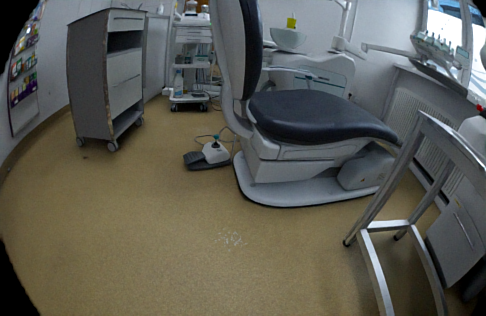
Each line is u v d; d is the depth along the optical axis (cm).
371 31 160.2
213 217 79.5
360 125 74.8
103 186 77.8
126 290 43.3
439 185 56.1
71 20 84.6
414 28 144.0
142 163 99.0
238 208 86.3
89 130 91.5
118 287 42.9
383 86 195.7
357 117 79.4
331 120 74.9
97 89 78.0
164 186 88.5
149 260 56.1
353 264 66.9
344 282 59.7
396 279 58.4
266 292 55.3
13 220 28.5
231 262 63.5
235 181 101.2
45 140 91.7
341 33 111.9
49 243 39.8
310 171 89.4
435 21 108.7
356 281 59.8
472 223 41.3
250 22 43.8
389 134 83.9
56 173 72.0
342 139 75.5
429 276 46.1
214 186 95.4
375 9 143.2
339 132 72.9
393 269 63.3
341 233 81.1
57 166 76.5
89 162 88.5
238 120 82.9
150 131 129.0
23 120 63.0
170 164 103.1
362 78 193.5
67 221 53.7
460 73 94.6
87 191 71.7
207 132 139.9
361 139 82.7
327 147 80.0
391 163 99.9
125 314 35.8
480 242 31.0
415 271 60.3
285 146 74.7
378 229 68.8
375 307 48.5
